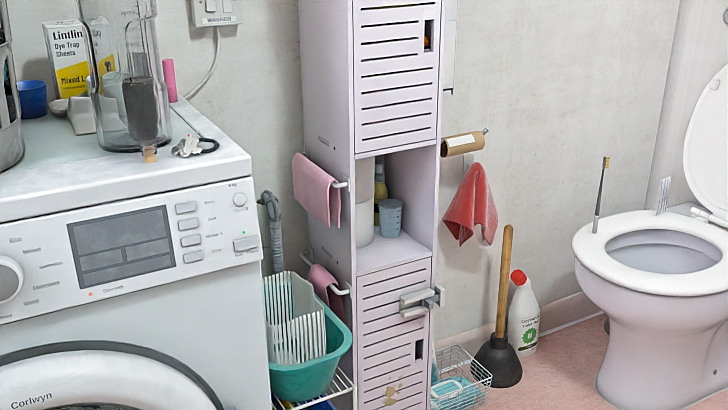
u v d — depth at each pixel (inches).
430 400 62.41
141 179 31.62
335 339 47.20
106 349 33.87
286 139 53.96
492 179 66.15
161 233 32.60
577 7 63.61
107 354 32.84
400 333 55.36
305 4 48.43
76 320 32.20
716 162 66.80
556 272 75.78
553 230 73.06
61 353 31.97
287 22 50.59
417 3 45.35
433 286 55.22
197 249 33.65
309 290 48.66
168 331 34.77
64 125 38.61
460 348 71.72
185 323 35.08
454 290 69.05
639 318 57.94
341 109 46.67
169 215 32.67
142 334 34.12
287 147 54.25
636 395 65.01
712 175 67.13
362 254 53.50
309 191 50.86
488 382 65.45
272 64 51.19
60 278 30.89
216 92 49.88
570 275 77.15
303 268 59.14
